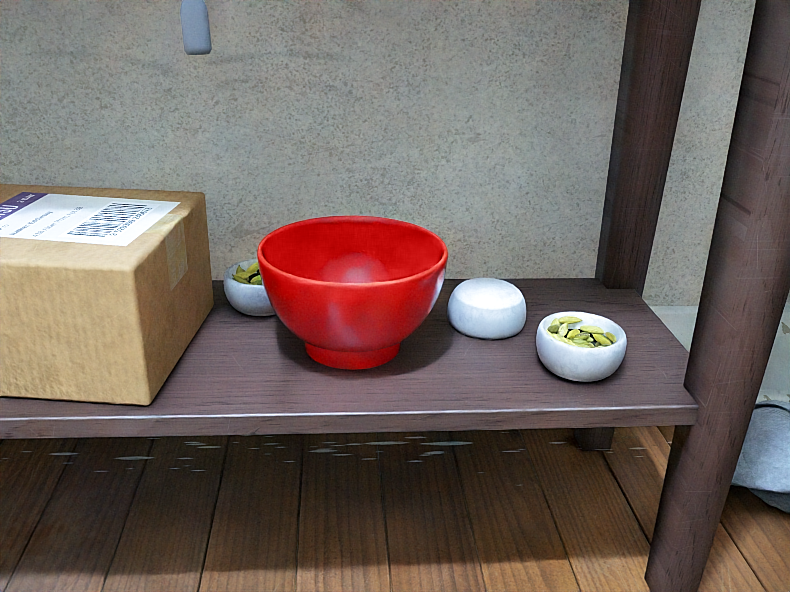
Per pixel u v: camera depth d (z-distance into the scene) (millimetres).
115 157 775
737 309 518
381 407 551
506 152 802
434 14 738
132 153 774
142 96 751
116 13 716
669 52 655
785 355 912
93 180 783
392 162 798
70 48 727
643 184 707
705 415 556
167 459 809
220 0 718
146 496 754
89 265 498
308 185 802
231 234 819
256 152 783
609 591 657
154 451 821
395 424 550
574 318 619
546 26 750
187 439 843
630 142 688
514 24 747
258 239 824
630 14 675
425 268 632
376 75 759
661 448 850
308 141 782
